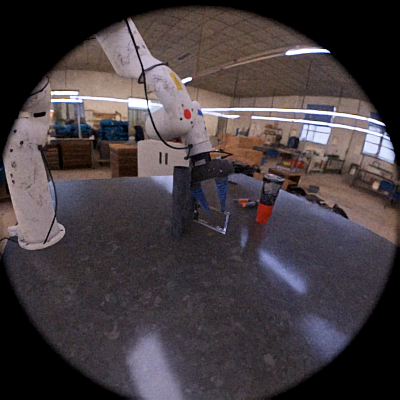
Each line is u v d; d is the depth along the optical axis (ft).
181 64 26.027
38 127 1.149
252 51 18.160
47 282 1.051
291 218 2.457
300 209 2.823
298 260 1.606
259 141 25.960
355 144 26.708
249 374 0.745
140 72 1.024
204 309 1.066
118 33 0.924
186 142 1.517
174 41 17.935
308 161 24.136
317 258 1.658
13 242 1.316
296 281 1.355
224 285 1.259
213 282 1.273
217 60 22.715
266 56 7.002
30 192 1.170
